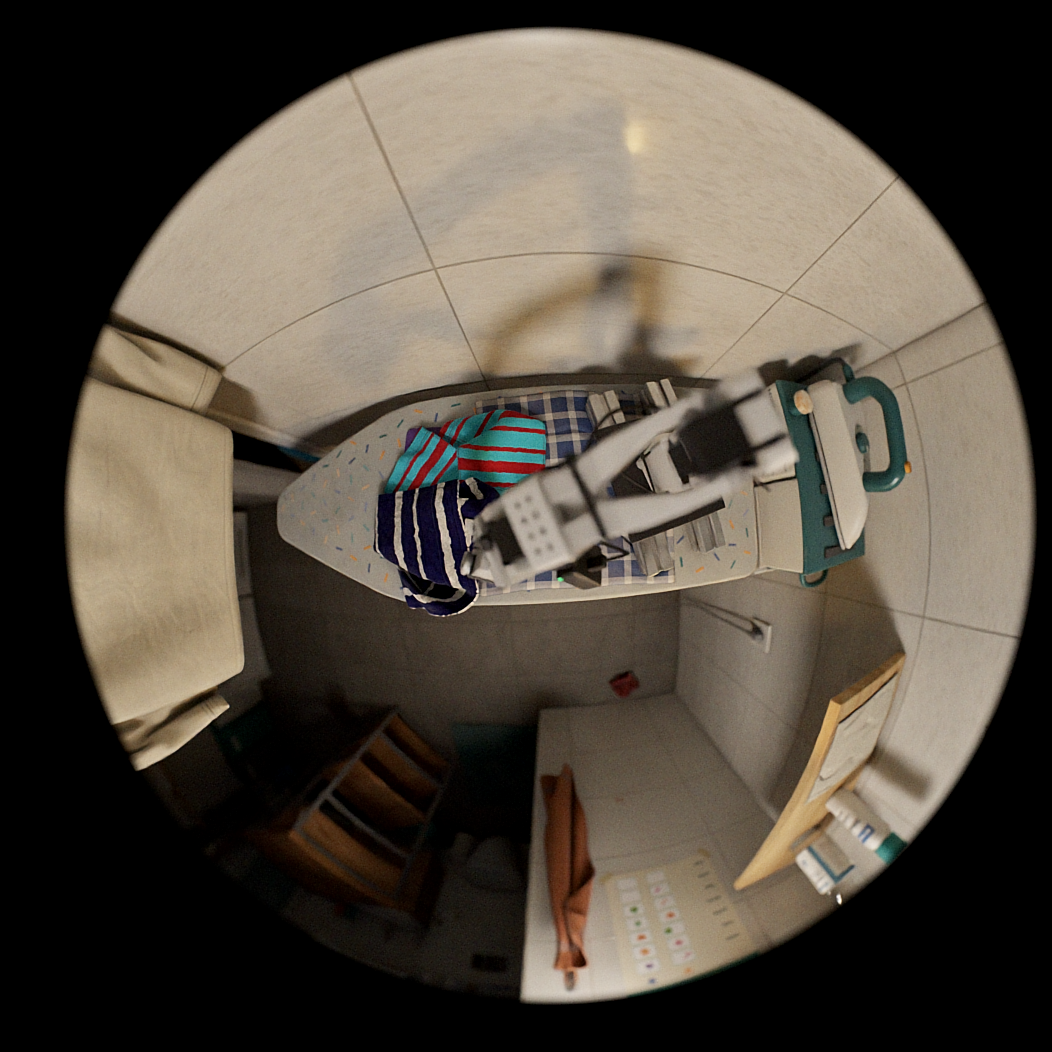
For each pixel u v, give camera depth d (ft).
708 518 1.205
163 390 0.328
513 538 0.577
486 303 0.839
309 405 1.259
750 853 0.907
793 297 0.634
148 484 0.327
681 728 3.097
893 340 0.566
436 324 0.909
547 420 1.336
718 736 2.532
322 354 0.874
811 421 1.005
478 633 4.146
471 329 0.982
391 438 1.338
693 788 1.965
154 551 0.357
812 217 0.279
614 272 0.708
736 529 1.318
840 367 0.977
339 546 1.317
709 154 0.230
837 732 0.614
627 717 3.626
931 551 0.578
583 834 1.490
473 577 0.798
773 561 1.255
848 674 1.042
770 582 2.068
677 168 0.295
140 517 0.293
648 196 0.399
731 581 2.732
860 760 0.592
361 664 4.114
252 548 4.191
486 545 0.640
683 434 0.417
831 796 0.590
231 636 0.652
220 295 0.324
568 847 1.336
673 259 0.617
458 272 0.664
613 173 0.342
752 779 1.672
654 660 4.123
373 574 1.312
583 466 0.492
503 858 2.755
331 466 1.334
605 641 4.139
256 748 3.102
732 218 0.402
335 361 0.957
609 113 0.179
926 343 0.405
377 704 4.083
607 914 0.711
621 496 1.169
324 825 1.337
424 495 1.253
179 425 0.432
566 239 0.573
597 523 0.488
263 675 3.813
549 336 1.089
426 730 4.067
